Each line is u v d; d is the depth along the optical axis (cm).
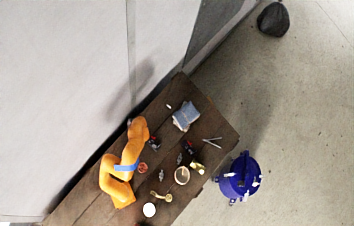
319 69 301.1
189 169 175.3
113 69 115.6
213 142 183.0
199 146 180.8
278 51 296.5
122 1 84.7
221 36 265.2
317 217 245.5
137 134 131.1
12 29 50.9
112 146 172.0
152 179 169.9
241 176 205.7
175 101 187.4
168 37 145.5
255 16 306.2
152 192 165.6
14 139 79.5
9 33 50.7
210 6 164.6
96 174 165.1
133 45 115.4
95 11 76.1
